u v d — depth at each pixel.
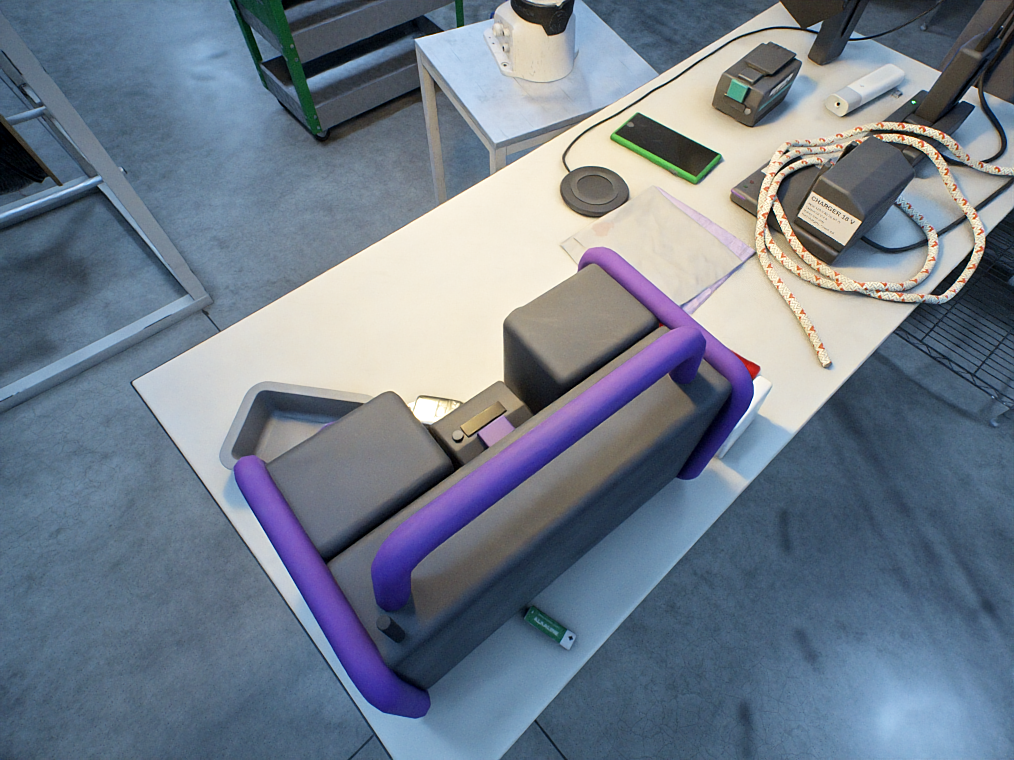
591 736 1.272
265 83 2.200
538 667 0.521
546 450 0.337
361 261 0.751
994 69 1.074
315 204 2.041
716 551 1.487
